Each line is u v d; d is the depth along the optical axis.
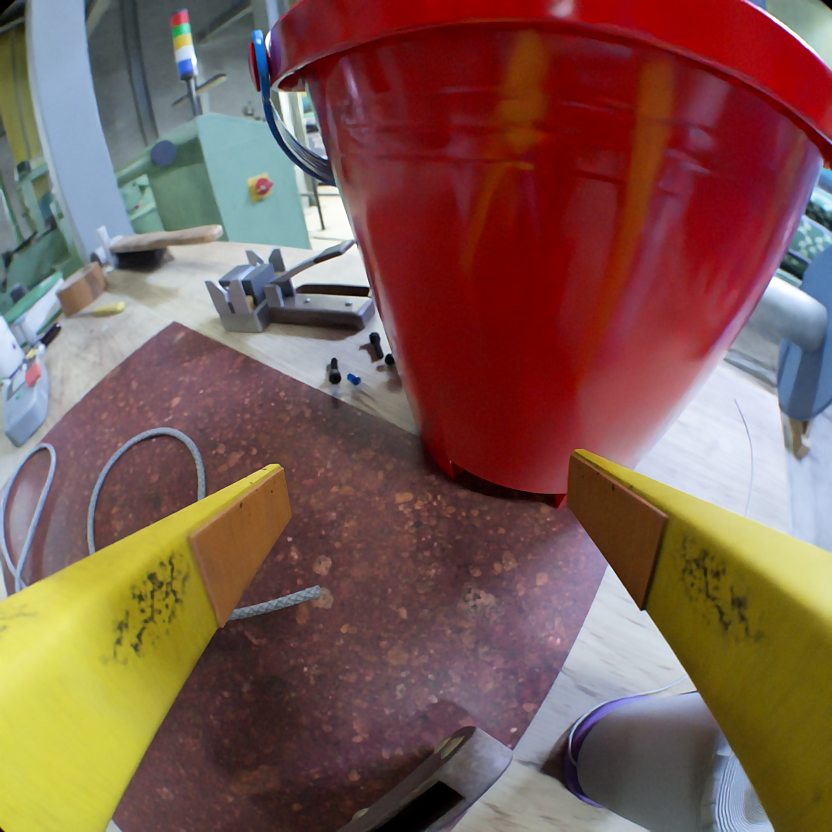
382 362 0.245
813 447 1.007
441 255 0.080
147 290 0.407
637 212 0.052
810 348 0.889
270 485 0.090
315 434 0.206
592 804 0.072
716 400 0.201
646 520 0.057
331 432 0.206
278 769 0.093
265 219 1.205
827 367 0.768
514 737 0.100
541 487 0.145
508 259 0.071
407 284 0.097
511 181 0.057
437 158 0.060
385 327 0.137
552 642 0.124
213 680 0.117
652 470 0.173
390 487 0.180
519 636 0.128
